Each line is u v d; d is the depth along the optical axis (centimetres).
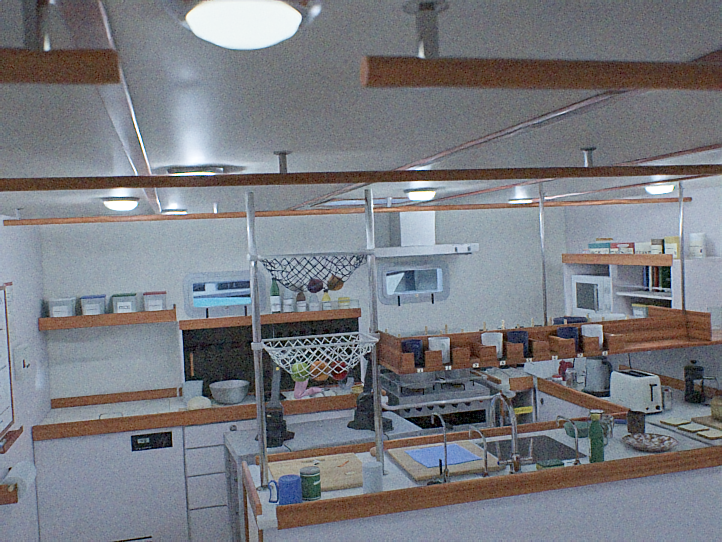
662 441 314.3
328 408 423.7
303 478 263.0
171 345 462.3
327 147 156.6
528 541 275.0
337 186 265.7
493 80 64.9
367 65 61.8
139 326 457.0
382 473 268.0
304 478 262.7
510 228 519.9
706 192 390.0
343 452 319.1
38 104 98.8
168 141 137.6
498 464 281.2
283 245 478.6
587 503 281.0
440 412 443.7
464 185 290.3
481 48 80.0
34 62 55.0
